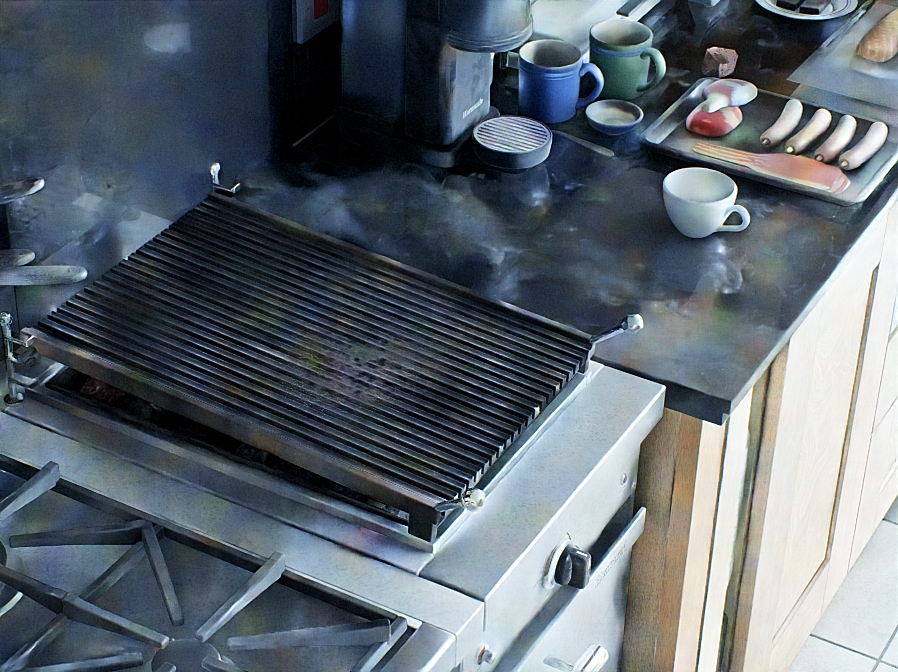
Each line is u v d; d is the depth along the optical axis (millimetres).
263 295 2144
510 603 1982
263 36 2427
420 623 1826
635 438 2104
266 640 1758
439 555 1905
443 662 1807
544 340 2117
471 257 2355
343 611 1854
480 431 1986
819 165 2528
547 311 2264
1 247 2119
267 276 2180
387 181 2497
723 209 2364
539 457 2034
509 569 1891
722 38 2857
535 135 2526
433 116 2494
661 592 2313
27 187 1986
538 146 2502
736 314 2268
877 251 2623
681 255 2370
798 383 2462
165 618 1841
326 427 1971
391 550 1909
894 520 3419
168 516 1944
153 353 2047
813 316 2429
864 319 2706
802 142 2558
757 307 2281
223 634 1825
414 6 2436
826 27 2895
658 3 2949
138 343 2061
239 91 2416
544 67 2584
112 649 1805
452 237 2391
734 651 2652
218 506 1959
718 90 2629
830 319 2509
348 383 2027
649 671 2383
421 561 1897
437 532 1917
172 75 2281
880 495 3127
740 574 2580
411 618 1831
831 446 2758
